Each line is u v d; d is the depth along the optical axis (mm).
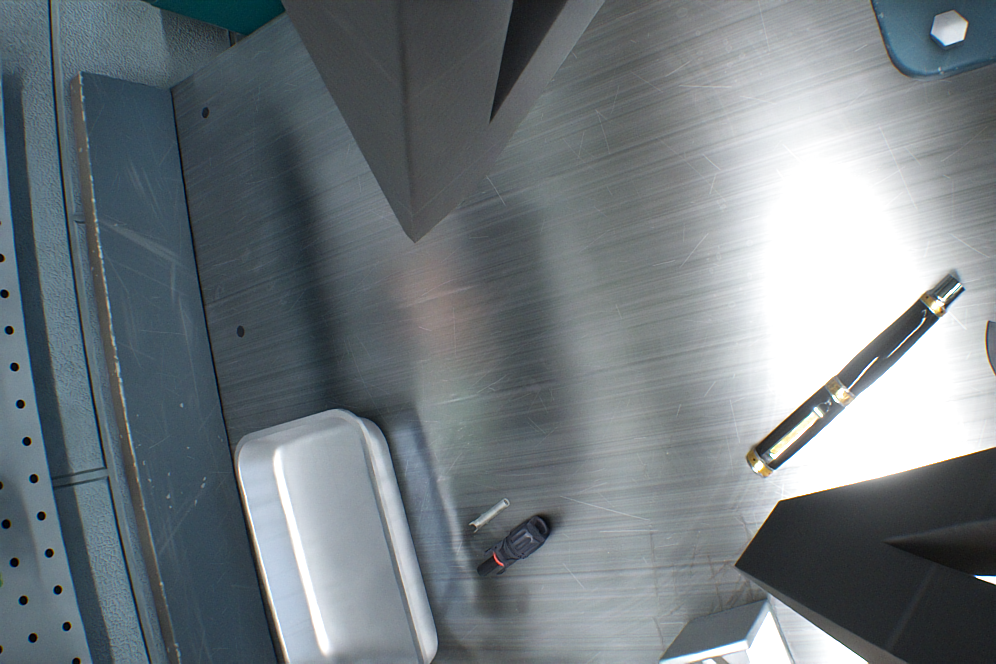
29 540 440
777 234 381
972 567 66
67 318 522
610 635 442
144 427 540
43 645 429
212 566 564
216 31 706
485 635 487
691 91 399
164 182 600
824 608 68
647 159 414
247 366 588
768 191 382
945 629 56
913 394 352
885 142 352
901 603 62
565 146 439
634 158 418
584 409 442
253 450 555
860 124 357
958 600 57
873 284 359
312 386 552
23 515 440
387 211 507
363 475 529
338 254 532
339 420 515
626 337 427
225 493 591
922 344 349
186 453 567
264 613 595
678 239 408
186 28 673
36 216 514
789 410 383
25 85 520
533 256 453
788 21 371
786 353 383
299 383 559
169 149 610
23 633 420
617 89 420
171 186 606
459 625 497
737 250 392
